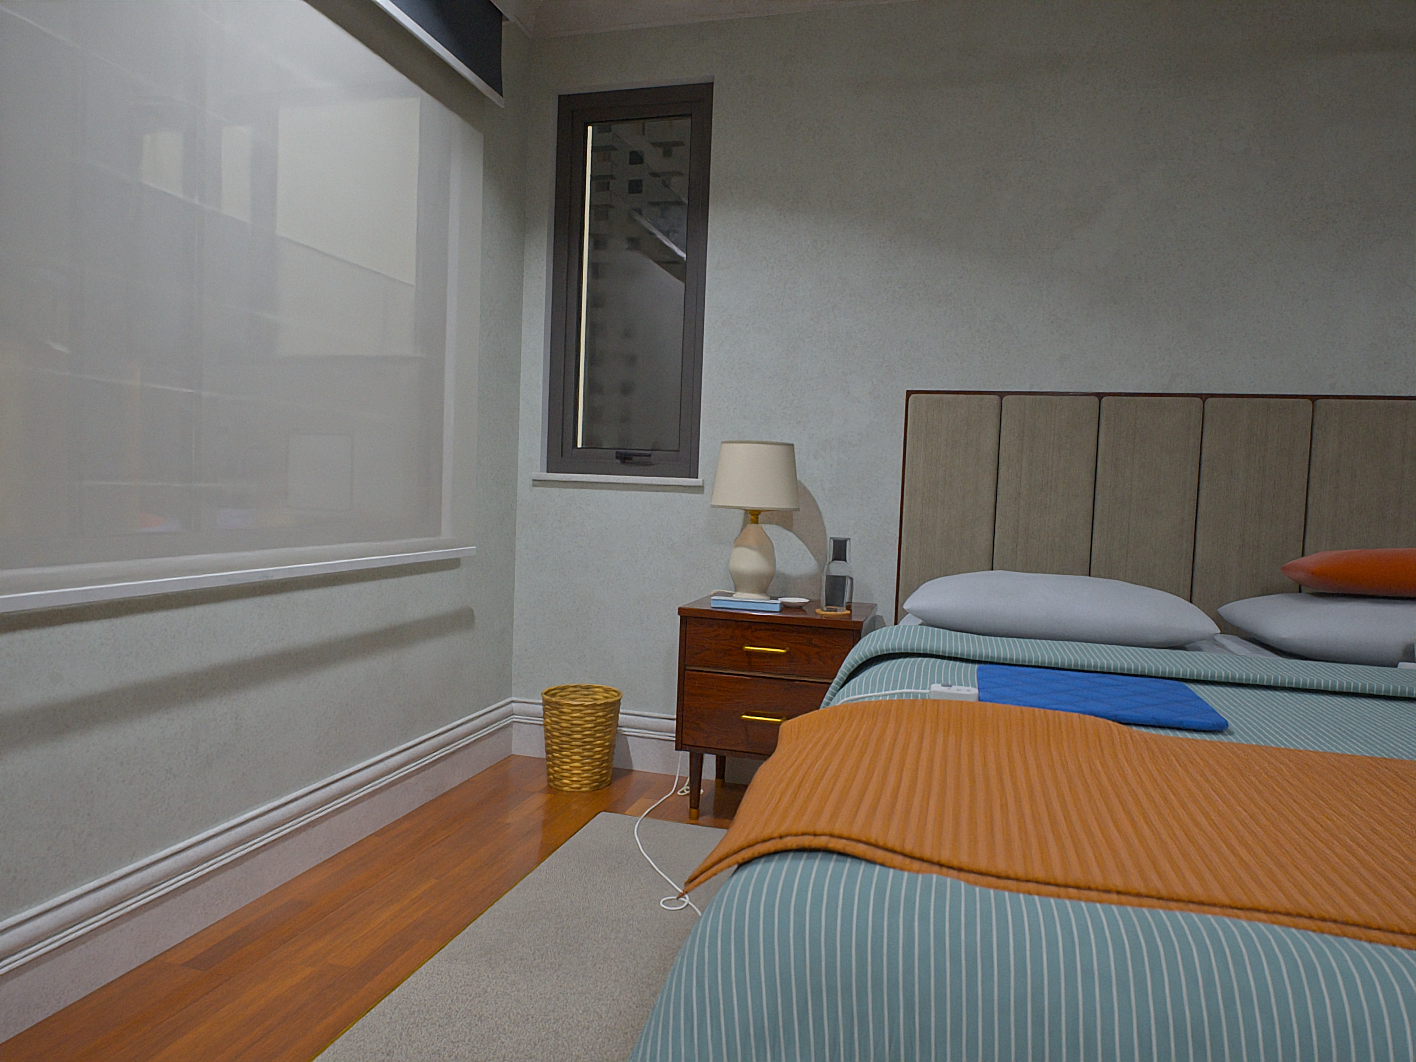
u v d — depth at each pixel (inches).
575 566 117.29
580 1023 60.91
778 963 25.43
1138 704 51.33
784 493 100.00
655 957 69.84
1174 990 23.22
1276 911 25.96
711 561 112.33
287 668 79.83
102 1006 60.48
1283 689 60.53
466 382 105.71
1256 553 94.00
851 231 106.11
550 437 119.48
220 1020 59.55
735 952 25.96
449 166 96.55
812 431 108.29
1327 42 92.36
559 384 118.83
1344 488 91.60
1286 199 93.94
